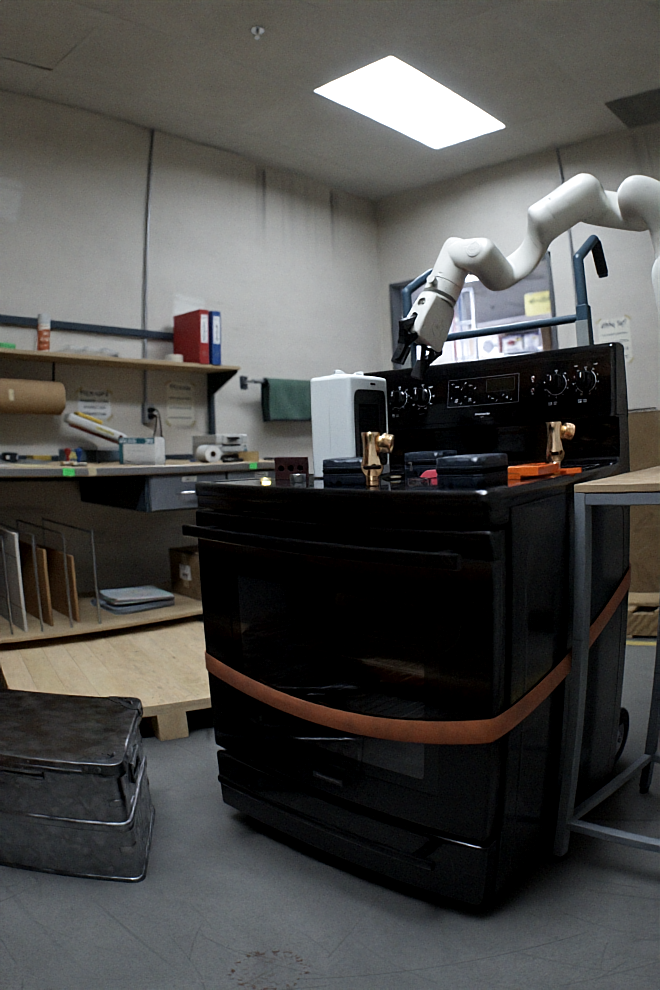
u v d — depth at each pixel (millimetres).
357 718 1125
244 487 1376
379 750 1300
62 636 2542
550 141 4297
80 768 1048
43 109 3385
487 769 938
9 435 3068
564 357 1554
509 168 4652
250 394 4273
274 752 1268
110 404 3531
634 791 1308
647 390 3866
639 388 3903
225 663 1392
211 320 3755
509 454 1629
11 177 3219
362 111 3890
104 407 3501
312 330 4754
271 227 4588
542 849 1057
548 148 4415
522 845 995
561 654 1137
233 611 1387
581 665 1131
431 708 1032
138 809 1185
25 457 3098
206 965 744
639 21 2793
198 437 3575
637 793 1293
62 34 2789
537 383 1584
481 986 661
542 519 1113
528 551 1064
